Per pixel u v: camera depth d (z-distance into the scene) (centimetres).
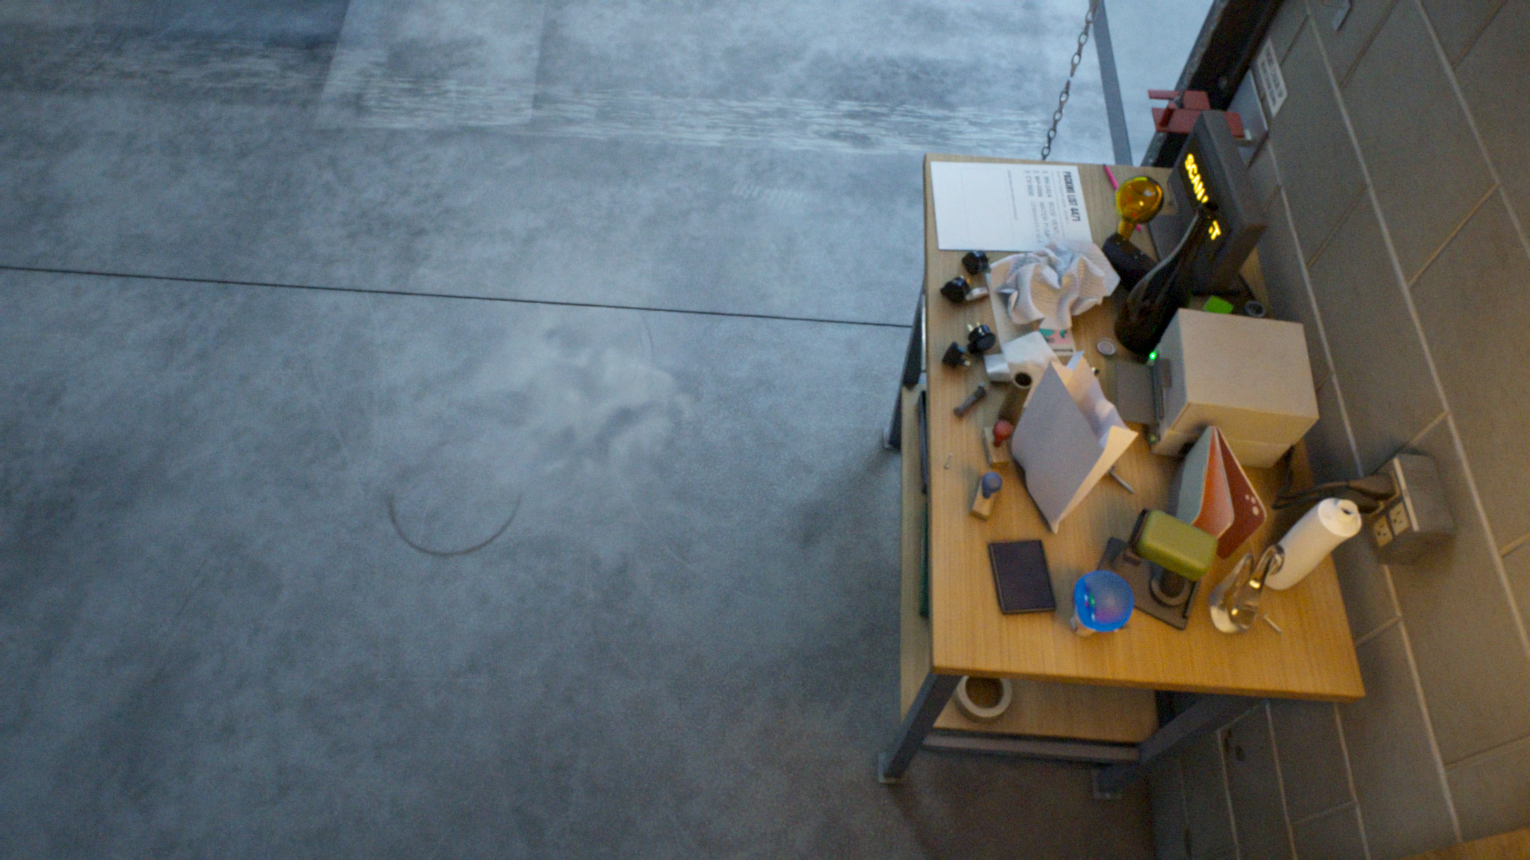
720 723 224.3
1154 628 138.0
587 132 324.5
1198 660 135.6
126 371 273.0
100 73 338.0
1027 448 144.0
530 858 208.7
